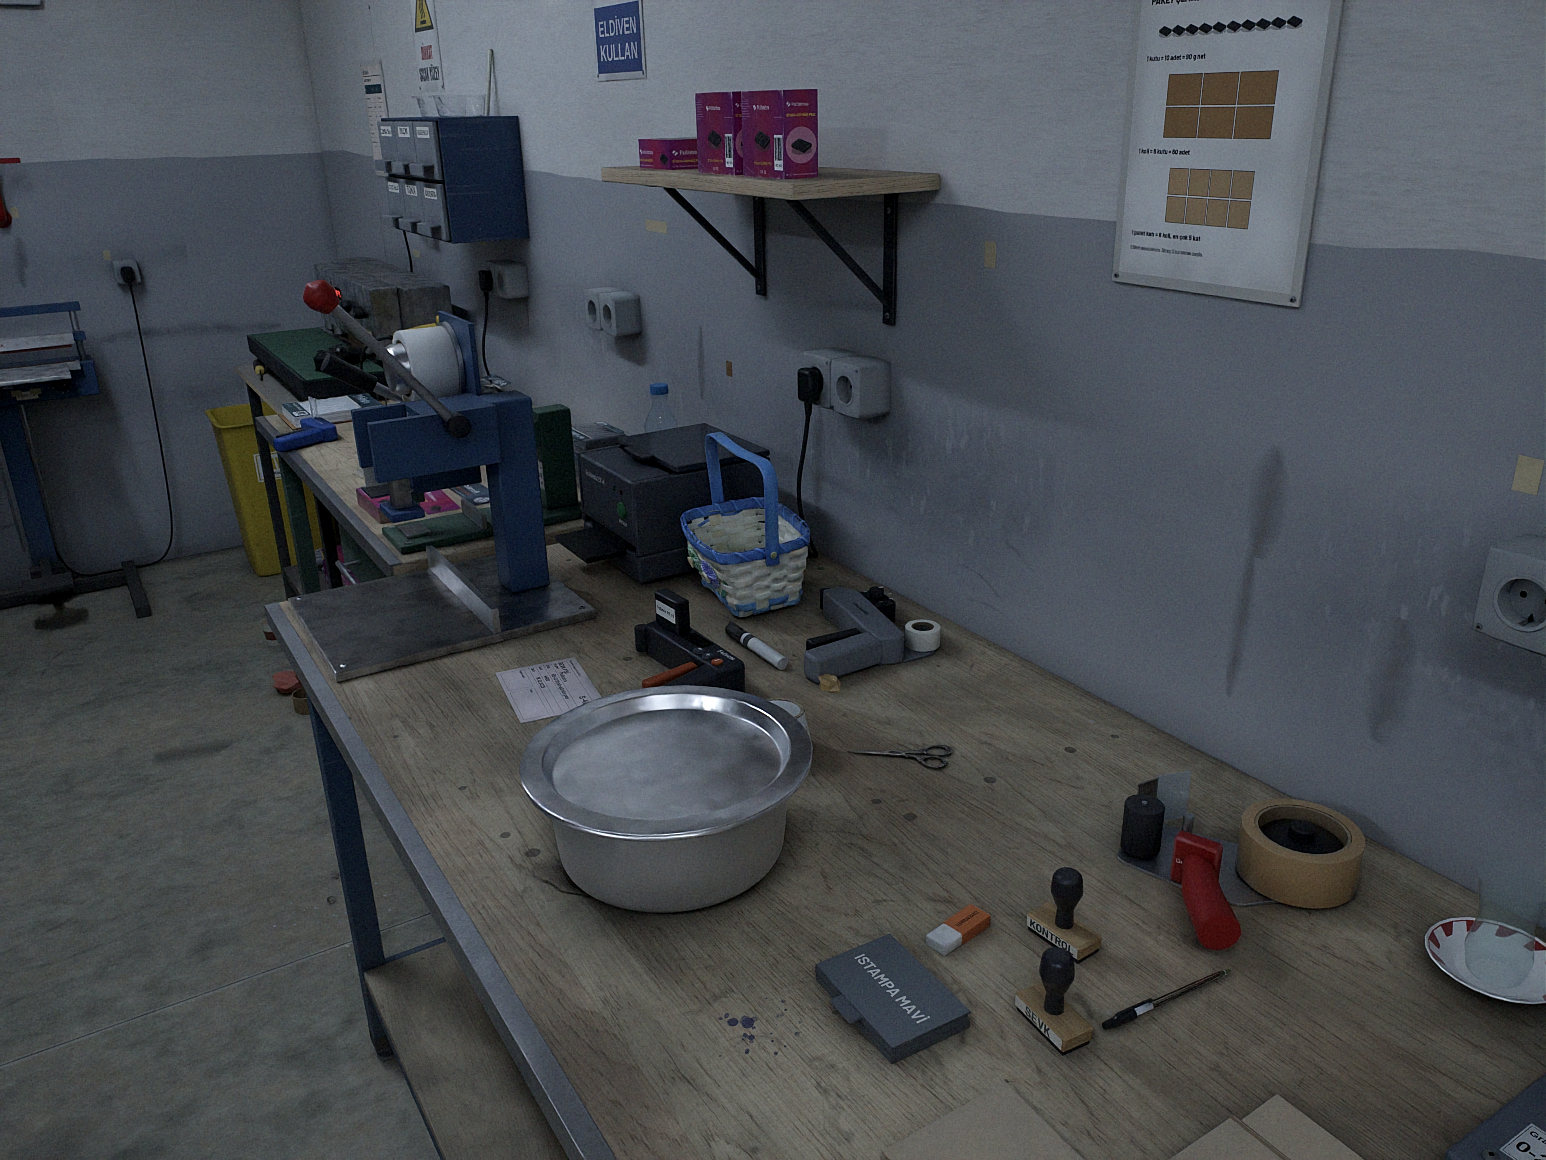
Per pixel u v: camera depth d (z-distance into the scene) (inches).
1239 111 43.52
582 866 41.69
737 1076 34.97
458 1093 67.79
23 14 144.94
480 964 39.75
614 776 43.16
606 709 47.06
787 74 67.50
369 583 70.54
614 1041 36.38
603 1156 32.38
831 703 56.48
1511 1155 30.88
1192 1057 35.30
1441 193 38.22
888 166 61.61
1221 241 45.35
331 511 88.14
